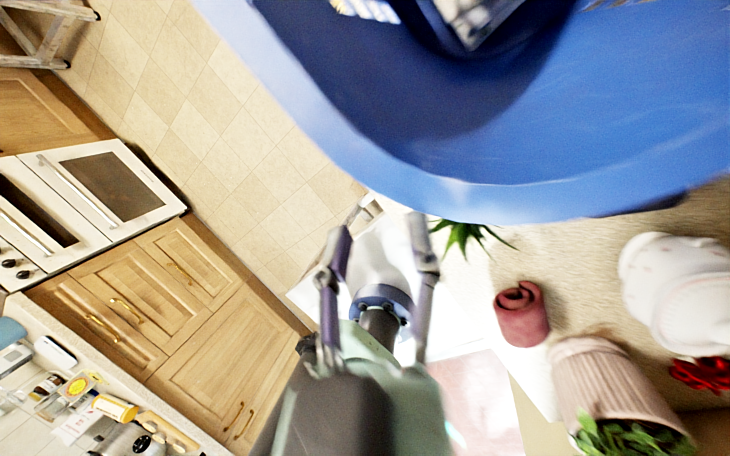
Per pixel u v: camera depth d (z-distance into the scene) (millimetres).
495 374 1768
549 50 196
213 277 1630
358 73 131
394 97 144
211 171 1594
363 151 106
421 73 200
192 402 1273
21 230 1050
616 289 349
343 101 108
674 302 248
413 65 203
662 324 264
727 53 87
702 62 92
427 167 106
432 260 121
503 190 99
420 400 75
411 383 80
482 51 266
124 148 1554
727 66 84
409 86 168
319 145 110
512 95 168
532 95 156
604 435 314
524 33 251
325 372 70
